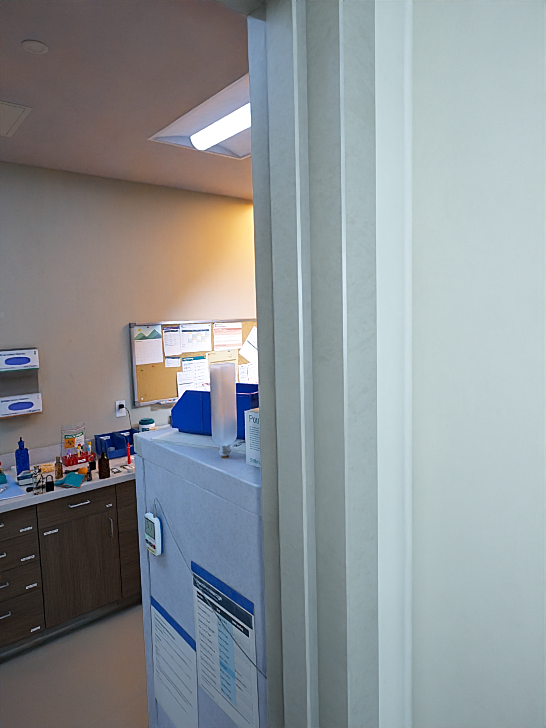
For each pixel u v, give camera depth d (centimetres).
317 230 49.3
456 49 49.0
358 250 48.2
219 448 108.9
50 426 318.7
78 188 321.3
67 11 151.5
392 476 56.0
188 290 378.2
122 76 193.7
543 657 47.3
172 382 372.5
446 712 56.4
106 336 339.0
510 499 48.5
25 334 305.9
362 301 49.0
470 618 53.0
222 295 398.6
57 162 299.3
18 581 255.5
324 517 52.0
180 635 114.2
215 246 391.6
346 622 50.8
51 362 316.8
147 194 352.2
